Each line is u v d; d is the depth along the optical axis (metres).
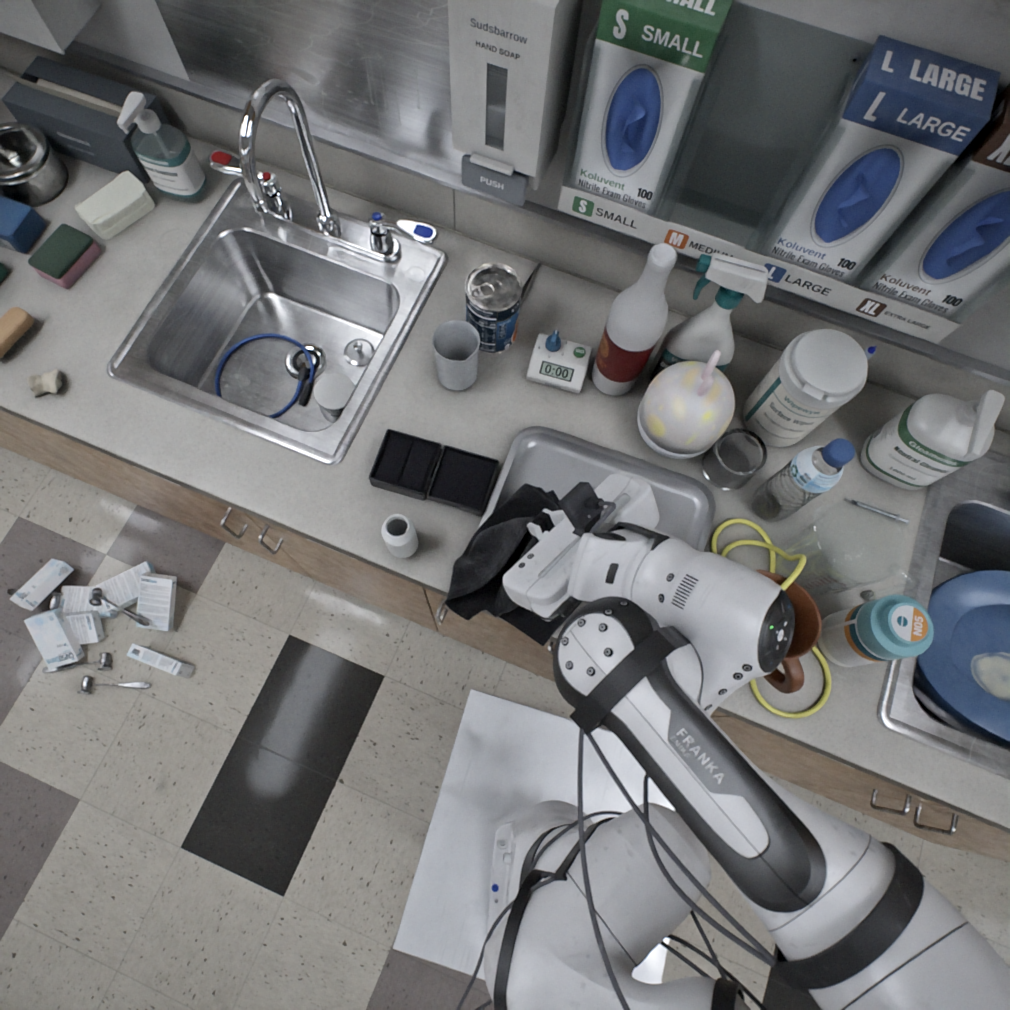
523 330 1.061
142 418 1.000
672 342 0.928
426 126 0.961
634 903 0.580
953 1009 0.349
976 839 1.264
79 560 1.851
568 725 0.998
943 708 1.018
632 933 0.575
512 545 0.816
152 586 1.721
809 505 0.983
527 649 1.348
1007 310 0.858
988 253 0.729
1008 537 1.034
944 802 0.872
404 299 1.071
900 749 0.882
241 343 1.207
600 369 0.982
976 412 0.834
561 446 0.992
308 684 1.766
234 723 1.732
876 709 0.897
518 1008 0.561
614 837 0.622
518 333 1.059
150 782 1.685
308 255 1.104
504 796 0.966
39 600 1.734
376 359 1.037
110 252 1.087
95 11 0.988
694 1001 0.504
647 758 0.459
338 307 1.205
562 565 0.675
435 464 0.965
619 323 0.866
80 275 1.070
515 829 0.906
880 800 1.300
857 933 0.377
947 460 0.888
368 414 1.011
